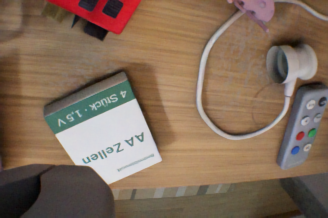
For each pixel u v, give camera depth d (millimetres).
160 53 254
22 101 236
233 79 294
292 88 294
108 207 85
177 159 330
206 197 1750
